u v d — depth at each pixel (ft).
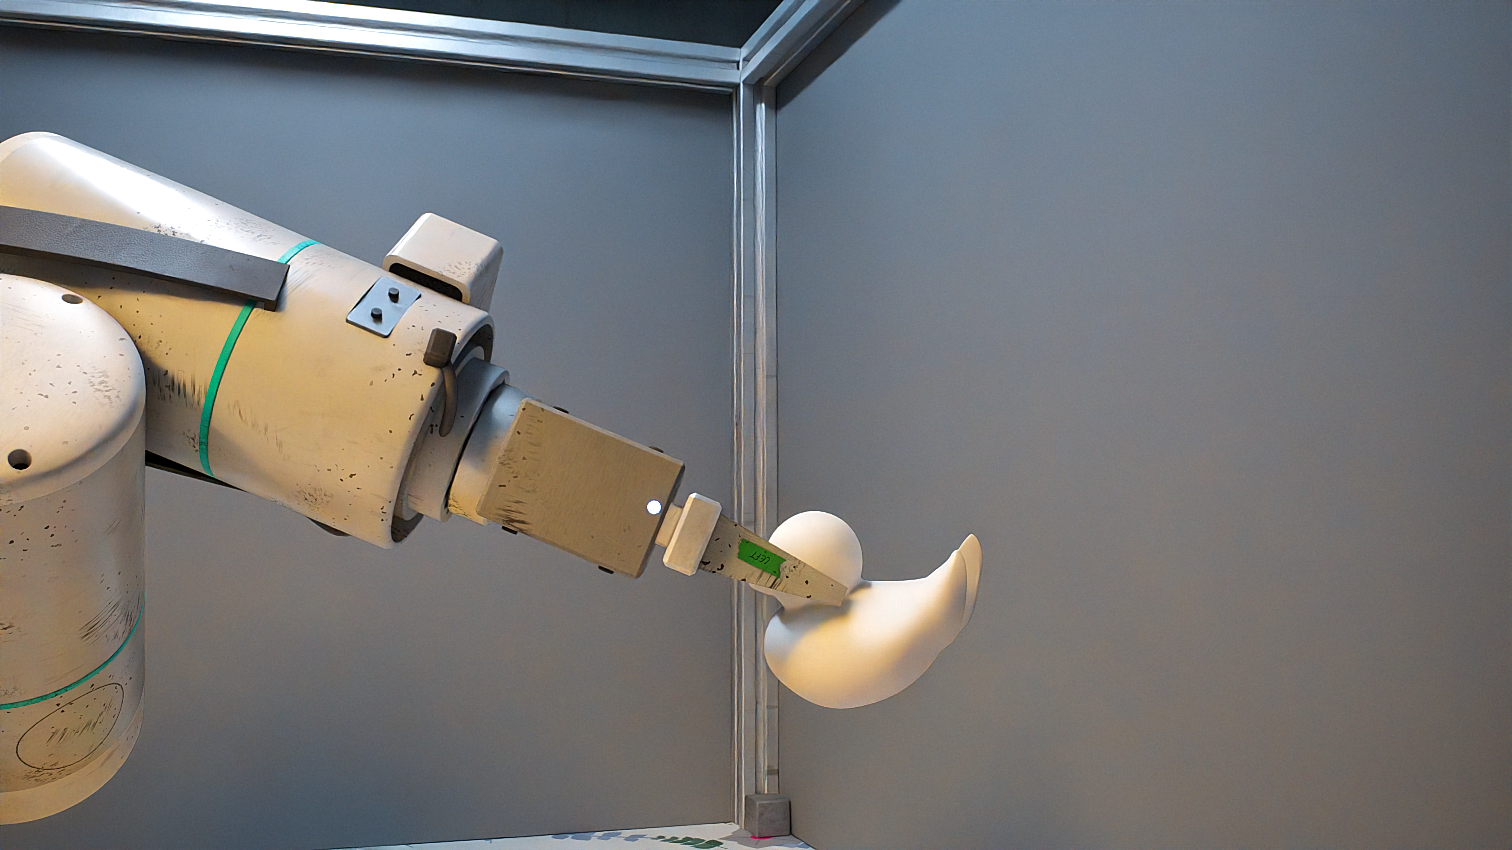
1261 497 2.229
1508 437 1.756
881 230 3.775
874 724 3.747
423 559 4.305
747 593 4.506
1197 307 2.404
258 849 4.080
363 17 4.240
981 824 3.136
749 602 4.506
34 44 4.041
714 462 4.640
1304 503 2.129
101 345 1.399
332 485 1.536
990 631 3.119
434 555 4.316
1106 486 2.673
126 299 1.496
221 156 4.196
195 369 1.501
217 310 1.505
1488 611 1.780
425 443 1.565
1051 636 2.860
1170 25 2.493
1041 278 2.932
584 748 4.424
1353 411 2.030
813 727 4.200
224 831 4.053
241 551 4.130
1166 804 2.456
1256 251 2.253
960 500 3.279
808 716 4.244
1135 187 2.596
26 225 1.477
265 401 1.505
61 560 1.371
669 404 4.604
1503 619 1.756
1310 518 2.115
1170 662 2.457
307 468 1.529
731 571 1.529
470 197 4.438
